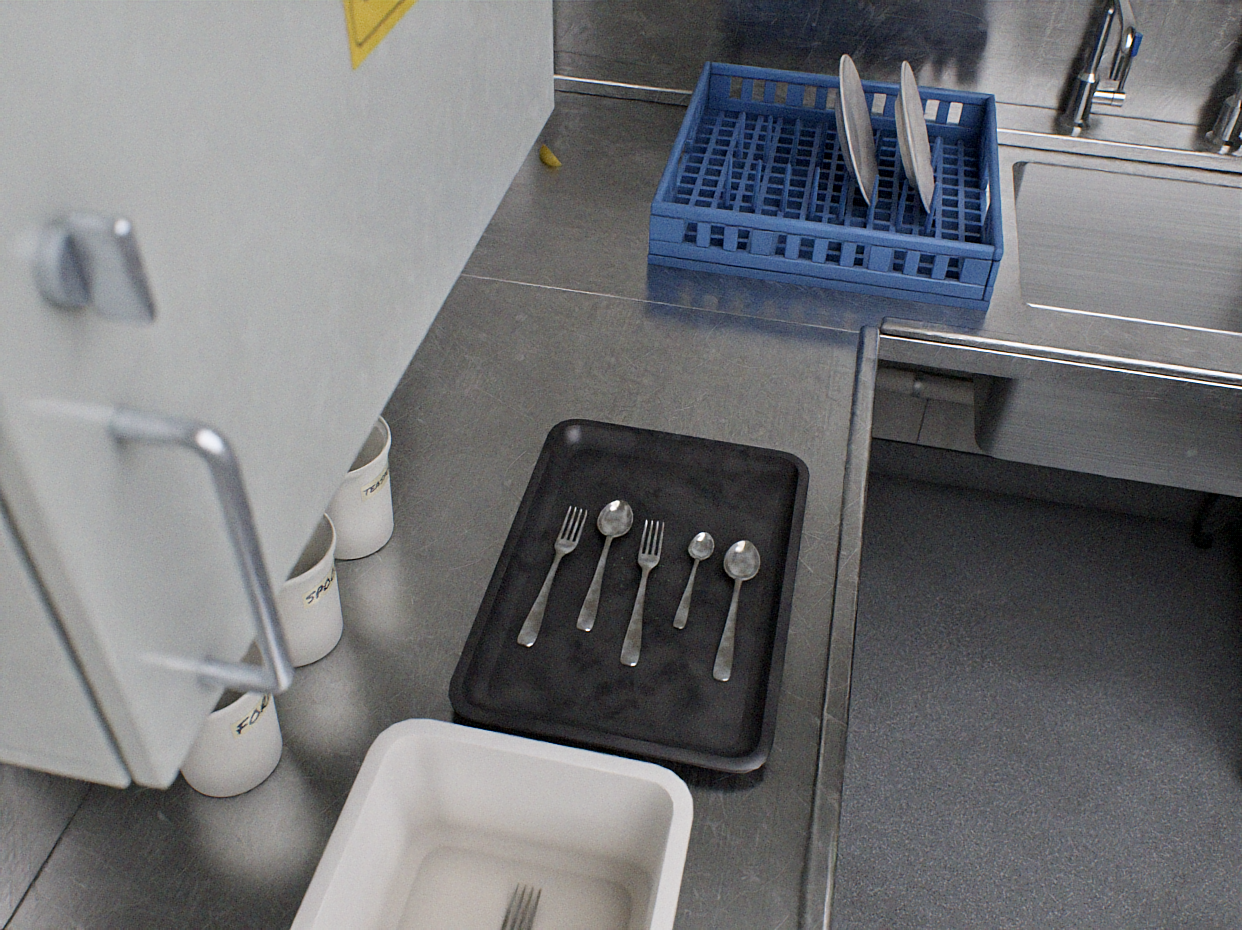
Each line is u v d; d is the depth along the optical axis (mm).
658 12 2112
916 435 2646
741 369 1546
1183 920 1946
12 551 421
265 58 504
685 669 1176
